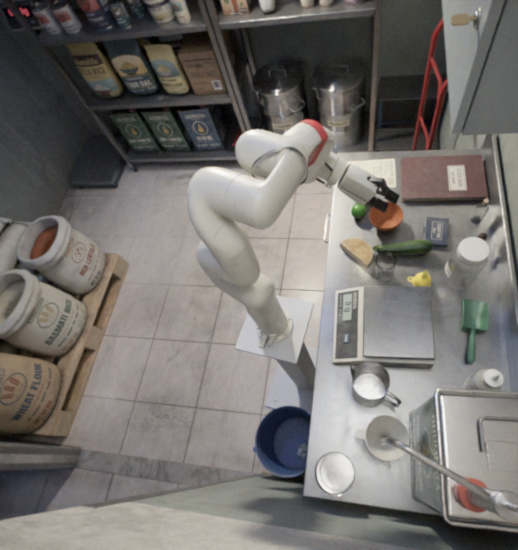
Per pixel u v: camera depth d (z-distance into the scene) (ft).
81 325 6.885
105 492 6.101
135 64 6.819
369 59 7.383
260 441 5.325
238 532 1.832
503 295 3.468
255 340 3.677
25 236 6.513
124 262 7.910
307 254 7.510
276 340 3.608
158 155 8.836
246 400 6.410
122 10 5.925
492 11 1.554
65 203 9.222
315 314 6.913
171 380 6.776
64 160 9.272
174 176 9.056
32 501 6.215
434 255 3.850
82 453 6.433
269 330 3.423
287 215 8.016
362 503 2.987
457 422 2.127
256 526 2.018
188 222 8.352
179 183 8.927
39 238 6.736
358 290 3.593
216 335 7.032
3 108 7.667
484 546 2.245
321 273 7.271
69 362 6.715
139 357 7.075
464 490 1.911
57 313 6.363
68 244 6.571
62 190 9.259
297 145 2.050
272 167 2.072
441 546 2.093
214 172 2.000
